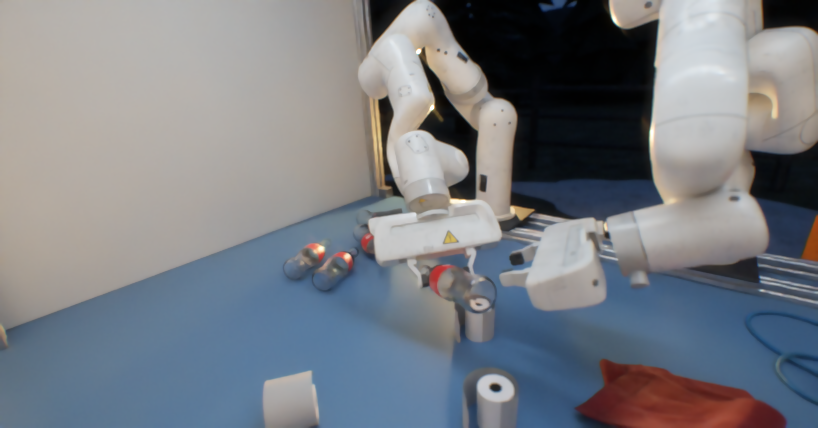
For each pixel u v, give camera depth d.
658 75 0.391
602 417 0.433
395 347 0.594
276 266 0.891
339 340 0.618
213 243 0.976
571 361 0.542
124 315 0.725
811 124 0.556
